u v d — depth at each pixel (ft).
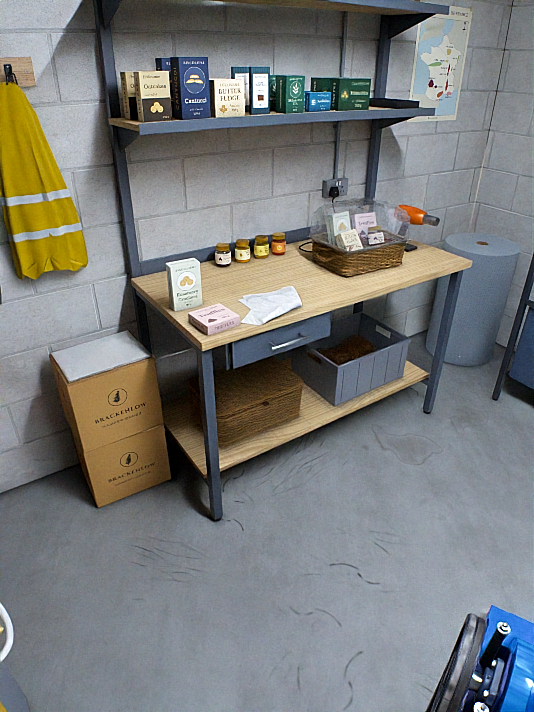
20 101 5.011
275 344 5.813
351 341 8.931
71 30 5.141
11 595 5.769
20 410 6.788
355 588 5.904
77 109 5.529
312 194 7.970
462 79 8.686
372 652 5.228
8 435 6.847
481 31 8.423
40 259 5.818
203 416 5.873
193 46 5.920
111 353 6.362
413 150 8.793
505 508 6.954
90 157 5.848
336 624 5.511
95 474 6.671
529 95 8.836
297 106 5.977
